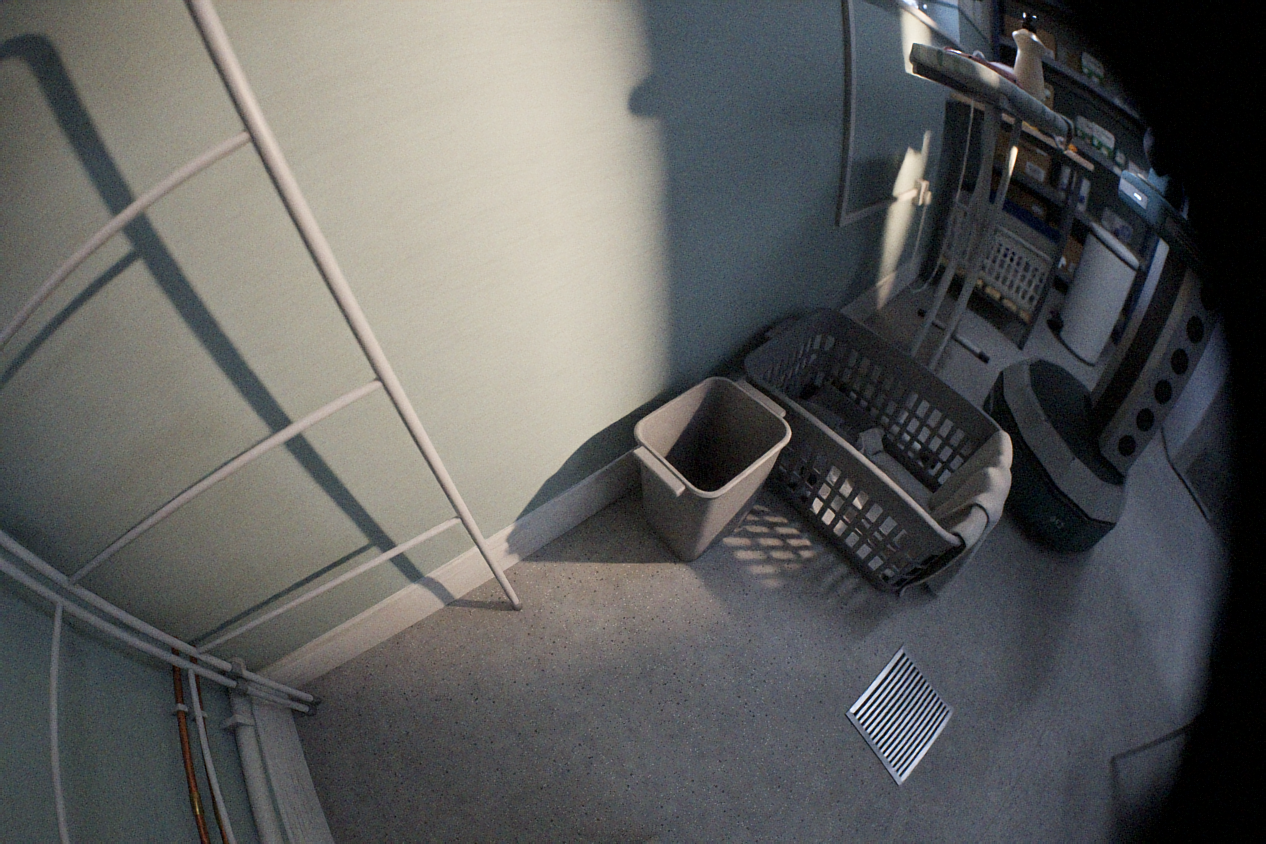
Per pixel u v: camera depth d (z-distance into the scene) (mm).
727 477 868
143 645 471
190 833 390
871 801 440
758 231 634
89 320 292
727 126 459
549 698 747
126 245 274
